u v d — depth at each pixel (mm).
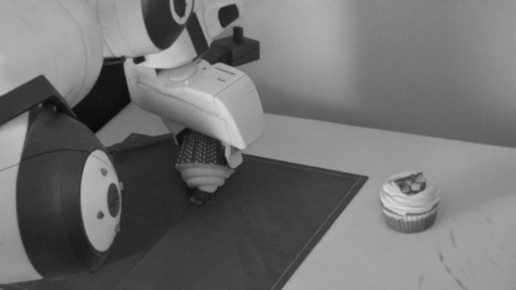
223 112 1189
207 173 1289
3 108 741
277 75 1600
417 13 1449
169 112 1291
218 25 1224
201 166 1284
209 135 1253
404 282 1140
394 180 1216
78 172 715
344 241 1214
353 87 1552
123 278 1196
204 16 1200
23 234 707
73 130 738
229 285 1166
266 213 1275
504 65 1430
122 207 1318
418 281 1139
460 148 1353
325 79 1566
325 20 1517
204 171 1288
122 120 1508
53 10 831
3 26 774
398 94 1525
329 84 1568
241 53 1278
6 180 711
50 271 728
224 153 1277
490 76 1448
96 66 881
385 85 1527
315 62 1559
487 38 1422
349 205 1273
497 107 1466
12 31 776
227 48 1275
